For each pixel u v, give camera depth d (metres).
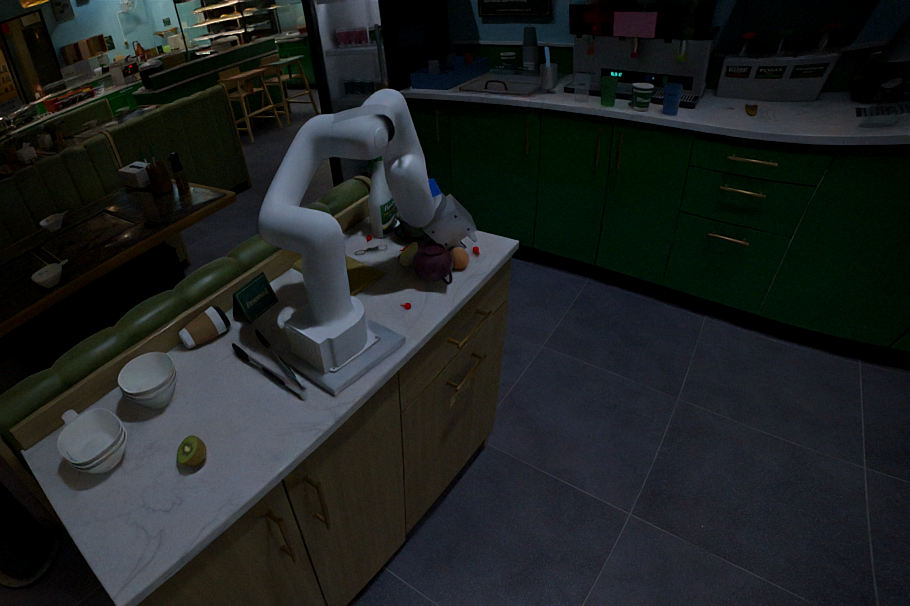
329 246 0.810
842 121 1.293
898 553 1.016
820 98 1.489
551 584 1.221
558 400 1.746
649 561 1.175
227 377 0.988
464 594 1.273
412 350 0.946
